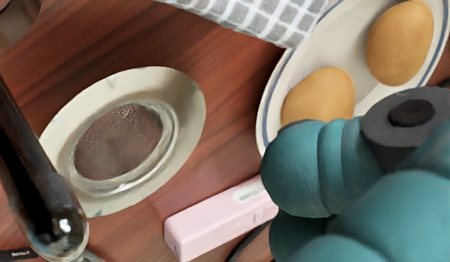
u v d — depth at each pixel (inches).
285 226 3.52
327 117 19.32
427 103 2.89
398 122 2.85
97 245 20.08
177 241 20.67
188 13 16.00
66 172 15.02
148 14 15.33
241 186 22.02
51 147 14.31
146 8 15.18
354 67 21.27
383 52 19.70
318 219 3.45
